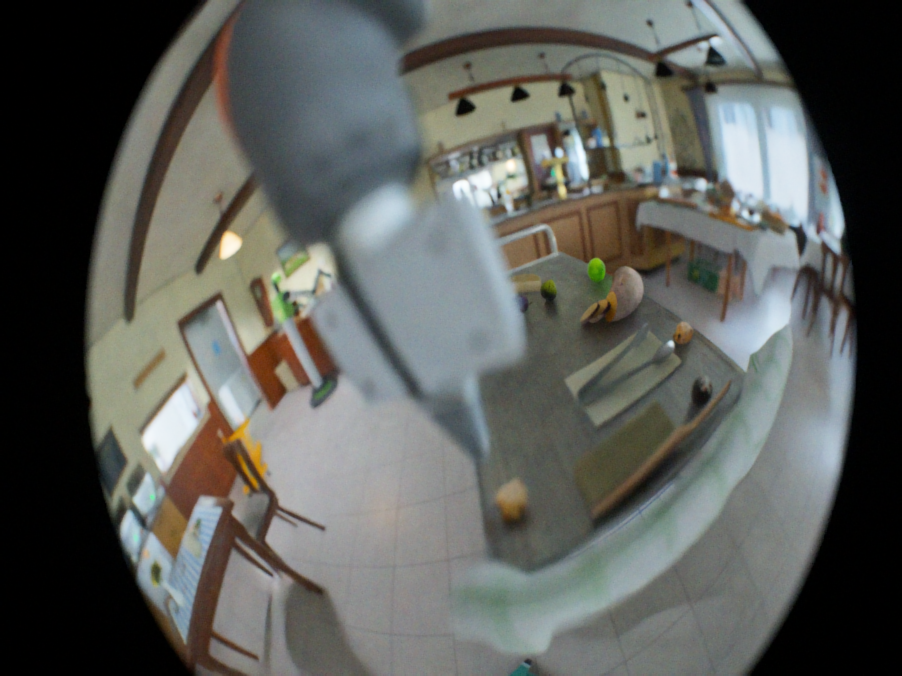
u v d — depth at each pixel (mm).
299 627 551
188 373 1344
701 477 78
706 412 166
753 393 78
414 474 1362
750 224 574
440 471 1325
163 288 893
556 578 87
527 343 473
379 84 67
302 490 1465
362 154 74
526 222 1928
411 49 1325
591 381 311
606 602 70
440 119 2972
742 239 653
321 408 2471
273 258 2800
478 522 1003
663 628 281
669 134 2563
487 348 117
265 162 57
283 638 449
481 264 98
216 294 2055
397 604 734
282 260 2845
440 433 1576
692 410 202
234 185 1309
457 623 91
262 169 59
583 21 1077
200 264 1575
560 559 379
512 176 3329
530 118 3077
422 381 135
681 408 215
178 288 1210
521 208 2328
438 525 1048
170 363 1011
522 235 827
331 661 438
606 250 2105
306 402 2776
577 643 427
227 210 1492
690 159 2376
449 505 1126
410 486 1296
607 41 1275
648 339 325
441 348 122
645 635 308
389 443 1655
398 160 90
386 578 850
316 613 654
